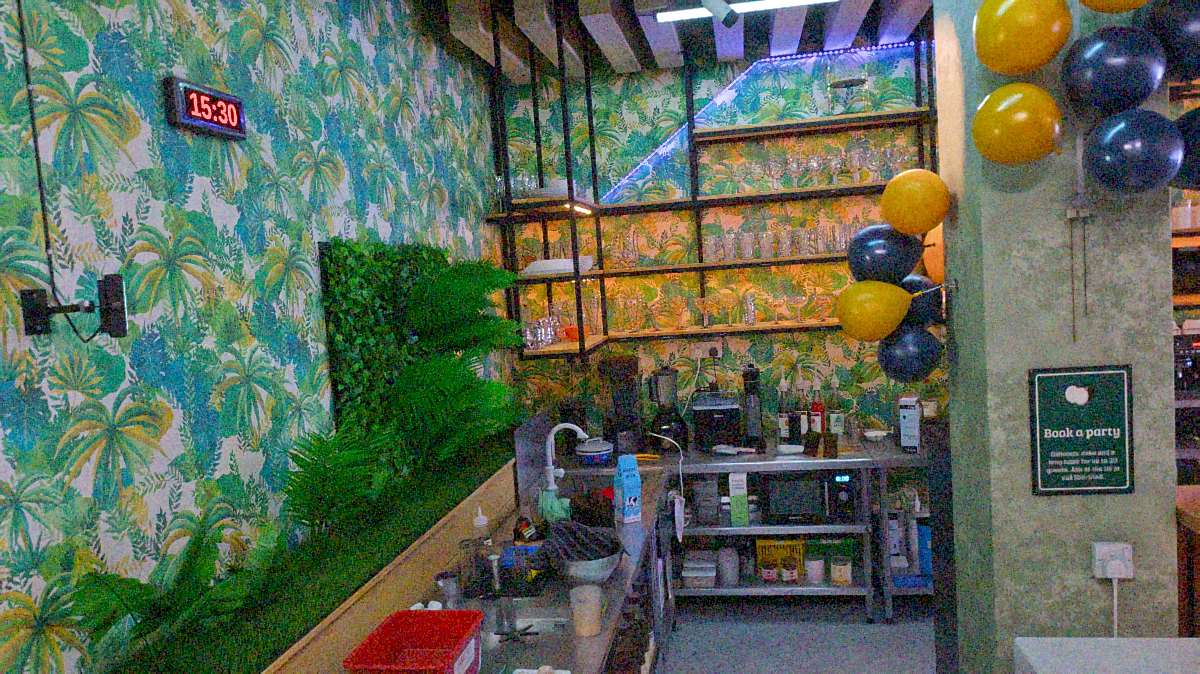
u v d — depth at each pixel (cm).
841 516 428.3
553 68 489.6
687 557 468.4
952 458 268.7
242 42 247.4
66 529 174.5
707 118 477.8
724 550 498.3
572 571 269.0
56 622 170.7
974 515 245.5
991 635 234.5
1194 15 190.5
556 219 493.5
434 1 411.1
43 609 167.8
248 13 251.4
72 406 177.8
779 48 451.2
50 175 175.6
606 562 270.2
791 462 425.6
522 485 385.3
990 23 198.2
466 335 330.6
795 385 482.9
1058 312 220.0
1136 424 219.3
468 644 210.8
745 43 470.7
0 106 164.6
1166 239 214.2
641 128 484.4
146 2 207.6
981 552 240.1
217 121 227.1
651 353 495.0
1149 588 222.3
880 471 421.1
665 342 493.1
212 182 229.5
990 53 200.8
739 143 476.1
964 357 246.5
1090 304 218.5
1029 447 224.2
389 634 220.2
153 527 199.6
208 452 221.3
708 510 454.1
